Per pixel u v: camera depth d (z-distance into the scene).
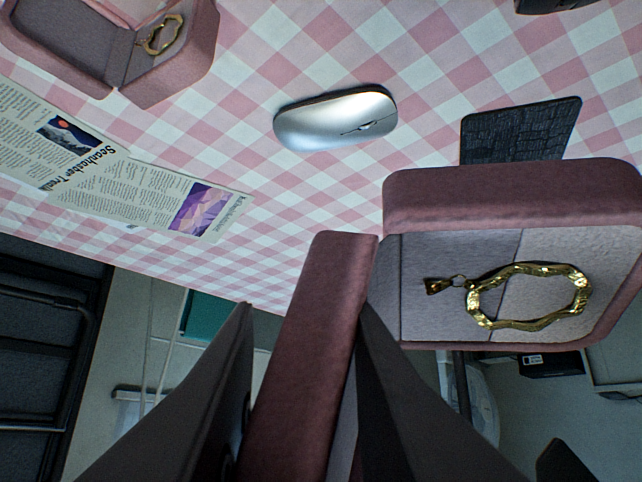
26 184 0.493
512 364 2.931
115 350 1.313
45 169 0.464
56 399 0.980
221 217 0.551
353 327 0.086
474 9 0.293
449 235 0.106
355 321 0.087
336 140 0.380
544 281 0.116
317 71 0.341
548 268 0.108
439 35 0.311
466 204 0.103
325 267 0.097
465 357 2.929
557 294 0.120
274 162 0.447
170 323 1.466
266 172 0.463
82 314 1.011
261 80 0.351
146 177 0.474
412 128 0.398
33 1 0.262
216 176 0.472
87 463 1.175
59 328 1.026
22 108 0.384
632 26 0.303
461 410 0.674
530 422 2.743
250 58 0.332
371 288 0.114
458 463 0.052
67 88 0.364
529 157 0.426
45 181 0.485
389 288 0.123
